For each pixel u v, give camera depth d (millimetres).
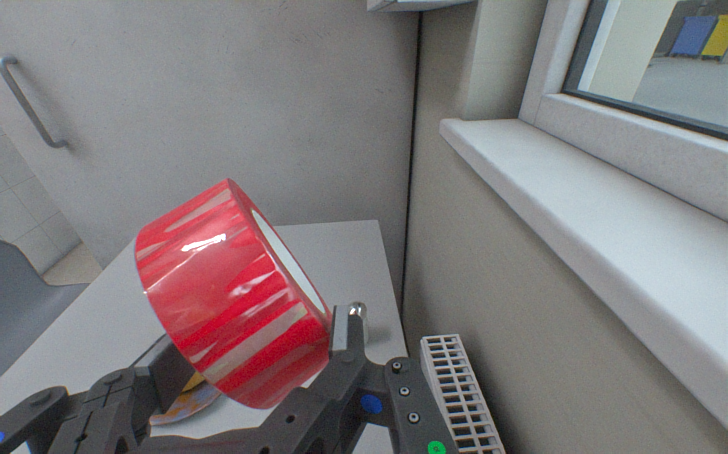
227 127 815
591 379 268
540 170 335
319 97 791
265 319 121
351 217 1013
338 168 909
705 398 151
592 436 272
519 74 478
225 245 122
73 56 697
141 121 789
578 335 280
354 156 891
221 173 888
